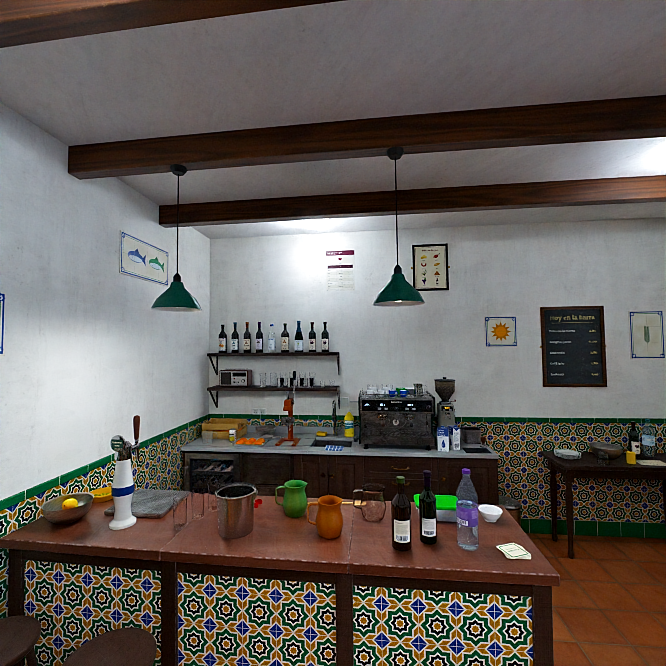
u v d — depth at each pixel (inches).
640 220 132.60
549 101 68.01
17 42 45.92
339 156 75.57
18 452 68.69
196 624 60.98
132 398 102.15
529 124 68.92
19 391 69.16
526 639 54.53
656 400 129.33
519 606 54.86
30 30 44.22
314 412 144.50
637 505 128.24
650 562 112.96
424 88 64.41
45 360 74.90
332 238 146.67
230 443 129.49
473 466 113.76
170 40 53.53
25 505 69.42
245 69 59.50
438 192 105.48
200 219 114.33
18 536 64.35
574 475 116.79
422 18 50.39
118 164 79.40
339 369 144.01
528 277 136.66
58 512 66.79
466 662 55.44
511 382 135.78
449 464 114.68
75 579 64.08
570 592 100.13
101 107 68.31
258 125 74.81
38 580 64.97
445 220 133.54
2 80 60.75
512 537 62.65
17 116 69.39
